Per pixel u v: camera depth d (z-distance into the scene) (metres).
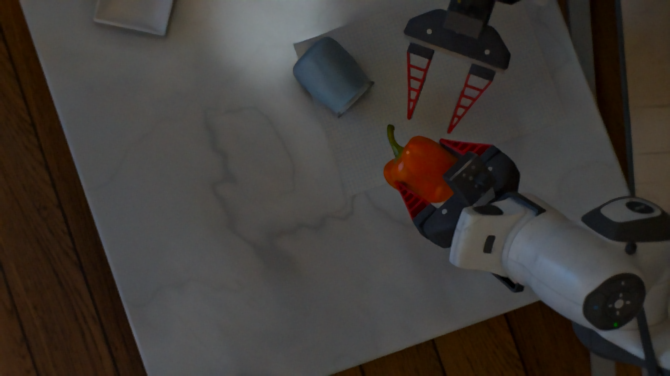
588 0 3.011
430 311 2.264
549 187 2.281
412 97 2.295
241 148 2.290
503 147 2.287
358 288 2.268
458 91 2.296
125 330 3.162
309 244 2.275
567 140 2.288
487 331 3.157
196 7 2.312
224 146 2.290
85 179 2.287
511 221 1.888
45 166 3.197
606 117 3.200
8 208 3.189
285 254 2.274
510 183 1.979
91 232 3.183
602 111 3.201
